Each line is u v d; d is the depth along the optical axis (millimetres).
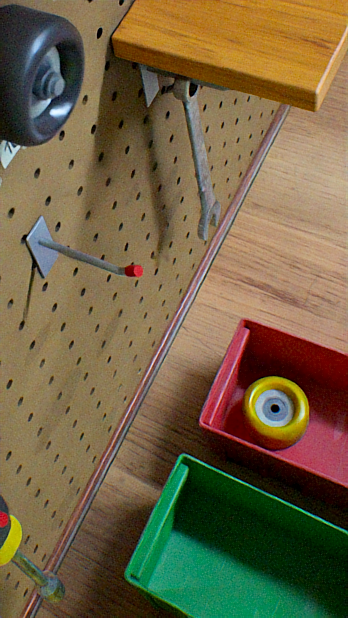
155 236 637
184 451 777
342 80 992
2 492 527
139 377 705
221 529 729
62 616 716
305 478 692
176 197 653
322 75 429
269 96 442
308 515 658
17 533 457
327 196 905
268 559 709
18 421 517
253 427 746
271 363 802
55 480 603
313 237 880
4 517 375
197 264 757
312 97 426
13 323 472
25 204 444
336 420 765
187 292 748
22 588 609
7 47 345
